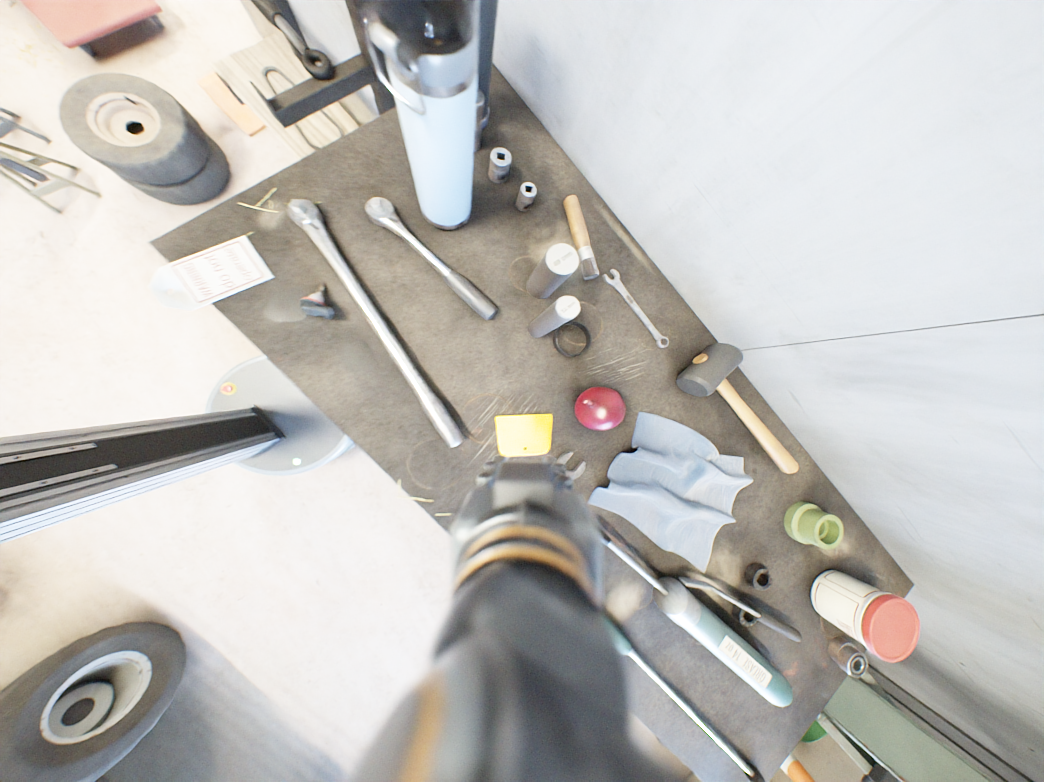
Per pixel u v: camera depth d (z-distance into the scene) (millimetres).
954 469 377
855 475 505
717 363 434
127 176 971
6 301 1022
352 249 395
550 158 453
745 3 241
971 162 216
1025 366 268
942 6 185
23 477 405
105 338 1070
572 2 329
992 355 279
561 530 118
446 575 1265
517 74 444
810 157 276
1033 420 289
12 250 1029
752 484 502
